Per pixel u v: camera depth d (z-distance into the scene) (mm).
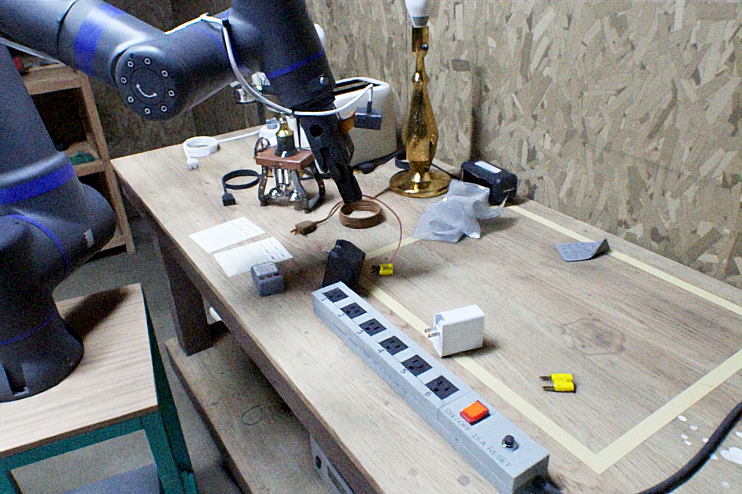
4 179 1043
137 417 1011
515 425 678
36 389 1043
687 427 717
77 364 1108
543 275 1028
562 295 973
